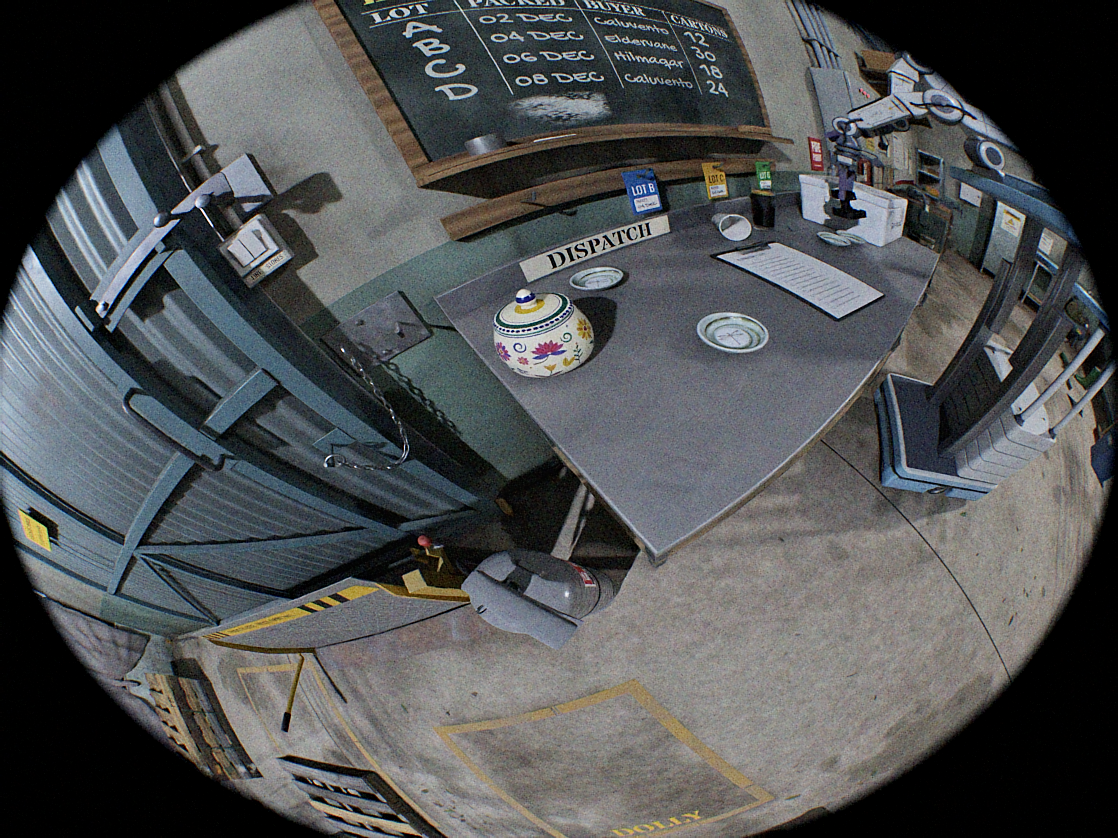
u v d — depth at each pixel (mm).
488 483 1170
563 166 481
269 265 352
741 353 384
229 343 390
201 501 516
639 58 234
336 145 265
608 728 552
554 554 1094
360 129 260
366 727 567
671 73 280
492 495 1245
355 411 612
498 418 948
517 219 546
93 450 199
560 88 299
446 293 578
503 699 708
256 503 655
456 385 791
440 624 964
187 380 365
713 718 482
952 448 544
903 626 411
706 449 316
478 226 505
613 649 797
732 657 654
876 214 410
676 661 707
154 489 360
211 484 528
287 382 467
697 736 434
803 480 991
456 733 582
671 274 548
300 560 924
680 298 491
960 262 1394
